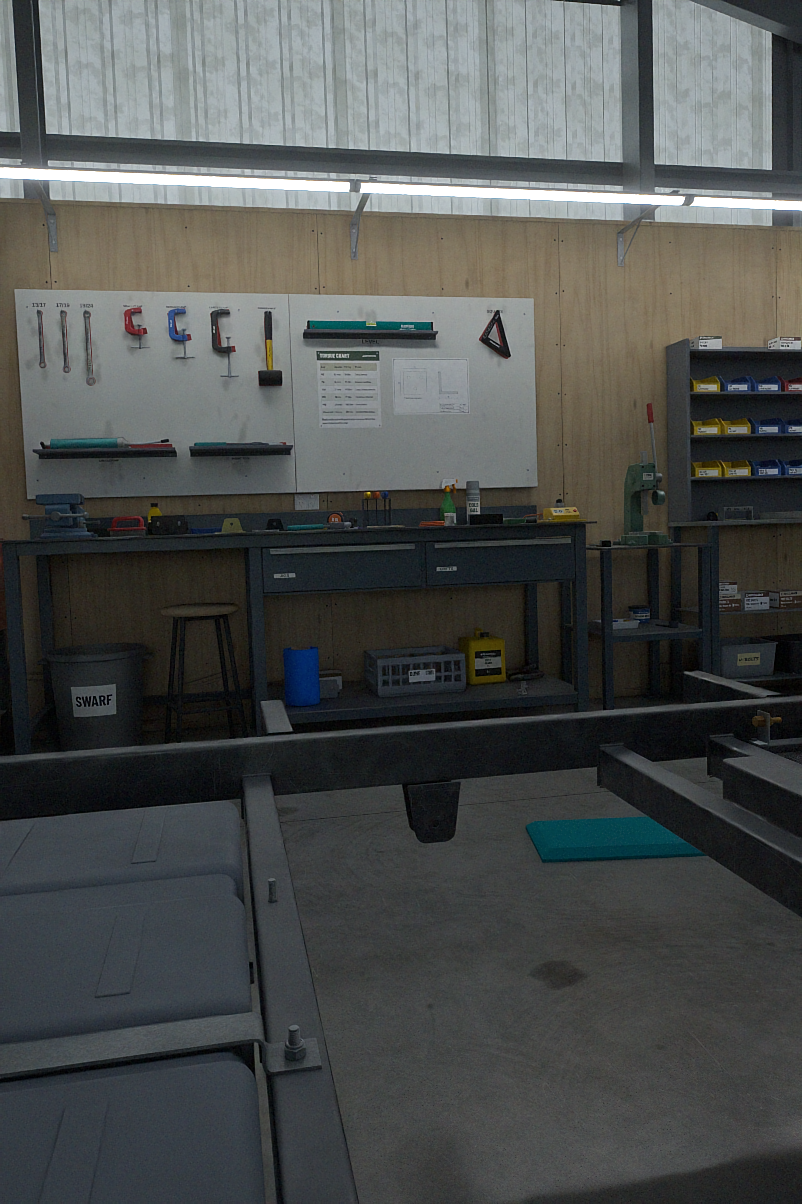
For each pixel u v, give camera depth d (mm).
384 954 1941
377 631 4397
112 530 3740
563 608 4506
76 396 4022
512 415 4423
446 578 3727
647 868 2372
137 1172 560
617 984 1784
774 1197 1214
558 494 4535
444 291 4356
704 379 4583
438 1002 1739
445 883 2316
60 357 3999
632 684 4680
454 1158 1308
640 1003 1711
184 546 3510
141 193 4291
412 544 3655
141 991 782
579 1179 1259
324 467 4259
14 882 1040
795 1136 1331
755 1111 1390
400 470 4331
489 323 4360
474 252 4373
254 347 4161
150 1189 545
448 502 4279
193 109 4314
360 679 4395
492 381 4393
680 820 1410
